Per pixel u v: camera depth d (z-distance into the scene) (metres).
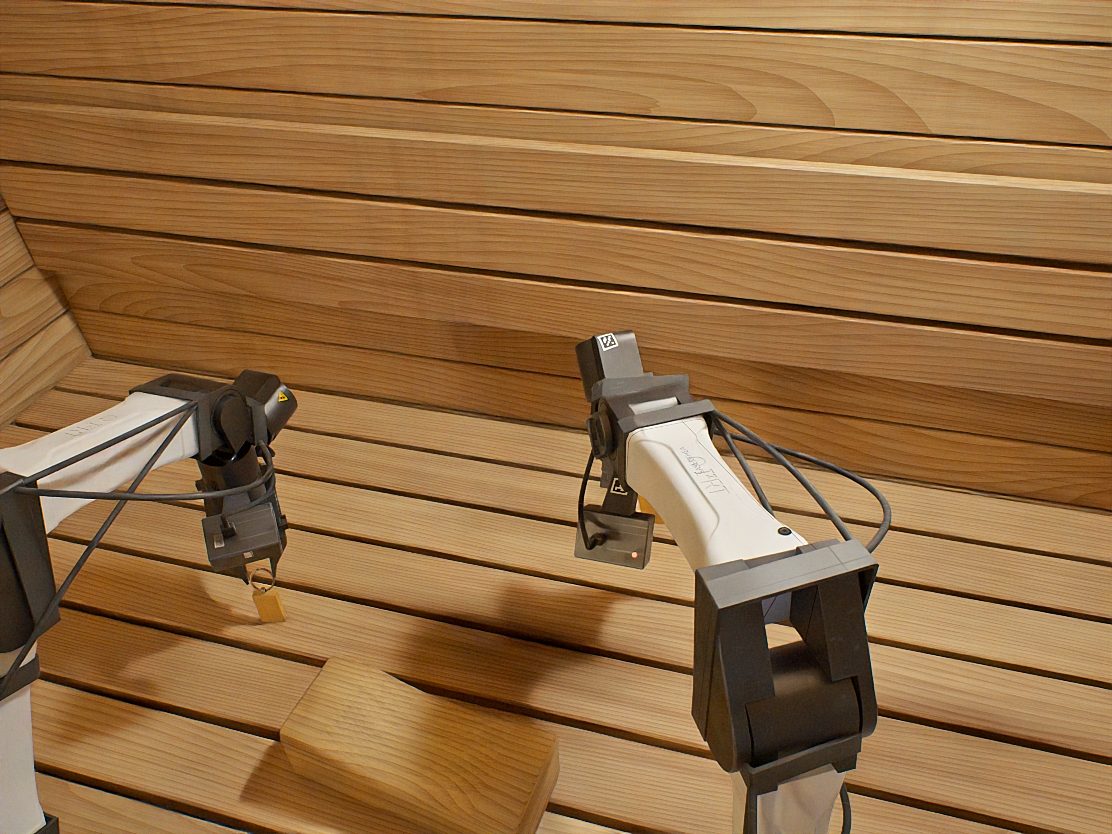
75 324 1.433
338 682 0.849
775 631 0.982
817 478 1.178
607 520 0.745
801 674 0.478
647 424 0.620
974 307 0.960
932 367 1.024
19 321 1.323
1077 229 0.876
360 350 1.304
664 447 0.597
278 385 0.881
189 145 1.107
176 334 1.392
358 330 1.277
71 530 1.141
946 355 1.008
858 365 1.049
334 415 1.319
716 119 0.934
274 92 1.062
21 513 0.569
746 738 0.462
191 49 1.050
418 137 1.013
